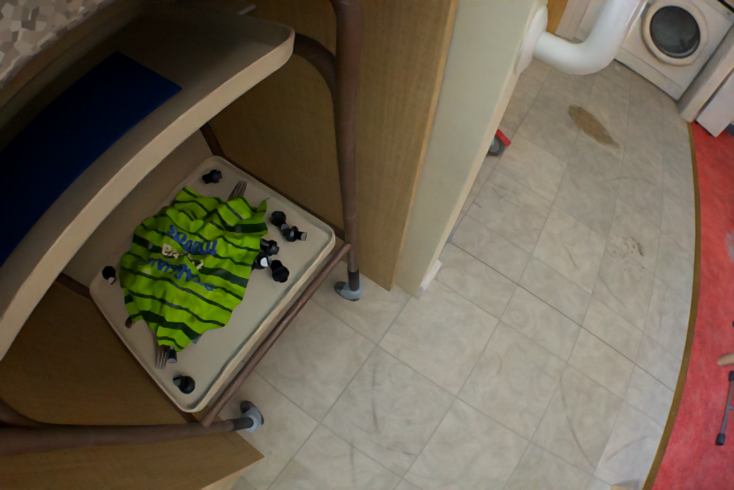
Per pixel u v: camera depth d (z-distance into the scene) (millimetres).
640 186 1121
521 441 723
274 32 245
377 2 263
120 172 164
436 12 241
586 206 1055
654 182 1140
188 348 473
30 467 158
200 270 470
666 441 678
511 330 858
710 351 801
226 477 470
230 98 213
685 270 948
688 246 998
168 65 245
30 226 165
